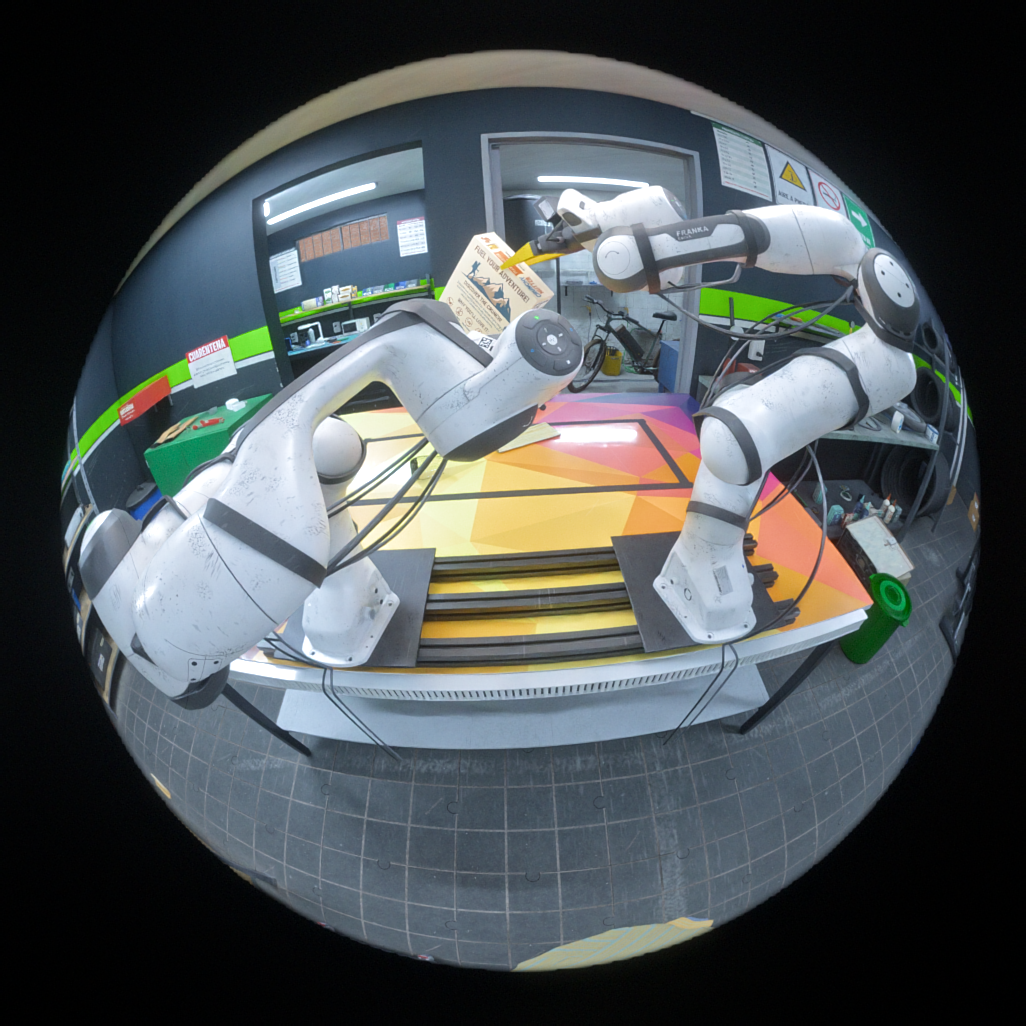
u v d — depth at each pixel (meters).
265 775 1.006
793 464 2.093
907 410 1.381
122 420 1.320
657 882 0.713
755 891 0.507
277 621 0.229
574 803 1.008
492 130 1.022
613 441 1.253
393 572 0.747
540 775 1.102
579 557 0.766
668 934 0.460
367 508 1.015
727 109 0.601
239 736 1.123
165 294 1.208
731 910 0.459
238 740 1.105
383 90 0.635
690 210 1.287
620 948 0.451
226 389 1.681
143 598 0.155
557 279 3.524
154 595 0.158
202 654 0.177
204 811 0.725
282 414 0.244
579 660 0.615
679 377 1.839
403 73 0.482
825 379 0.339
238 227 1.121
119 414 1.289
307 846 0.794
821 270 0.310
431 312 0.314
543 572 0.773
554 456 1.186
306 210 2.489
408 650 0.596
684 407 1.494
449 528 0.926
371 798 1.012
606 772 1.090
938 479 1.429
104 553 0.155
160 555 0.174
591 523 0.913
